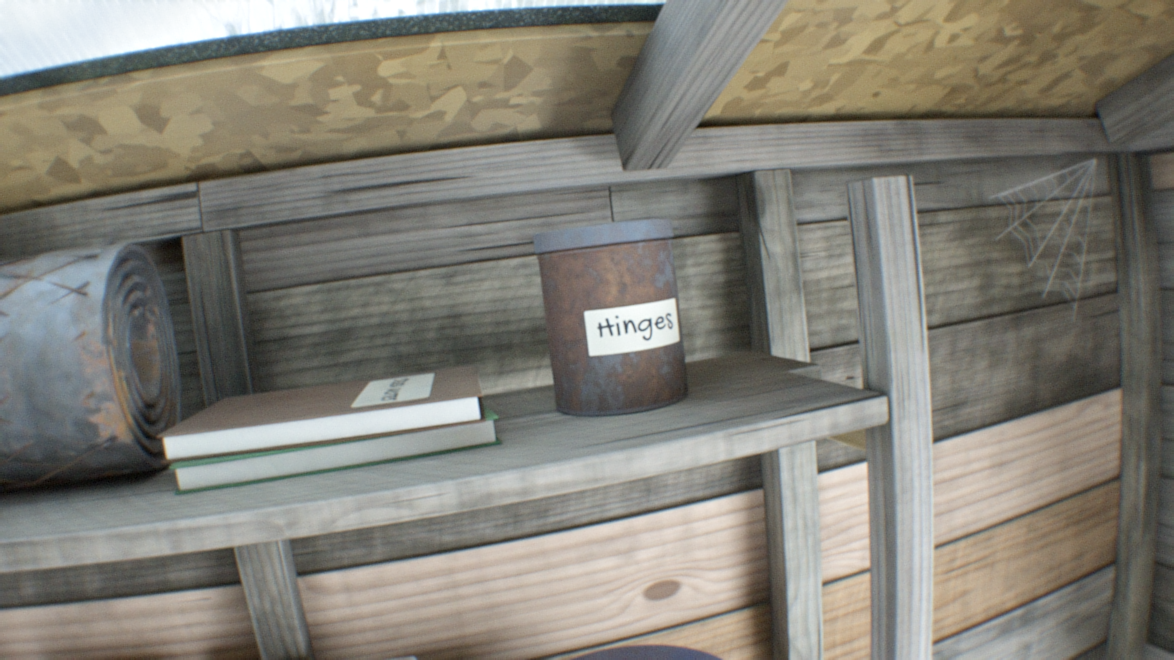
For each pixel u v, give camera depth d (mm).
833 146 750
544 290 546
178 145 578
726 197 777
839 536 833
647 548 774
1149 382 893
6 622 621
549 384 747
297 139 619
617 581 770
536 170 680
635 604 779
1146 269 881
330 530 393
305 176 633
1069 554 935
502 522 742
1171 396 886
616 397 518
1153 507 913
